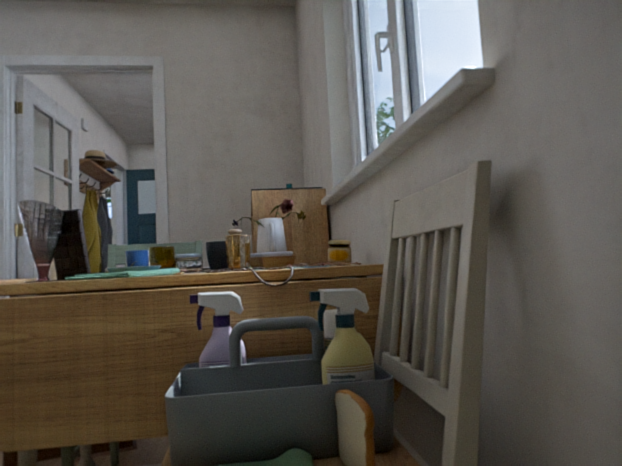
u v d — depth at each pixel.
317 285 0.983
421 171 0.929
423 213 0.781
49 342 0.908
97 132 4.517
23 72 2.668
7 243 2.547
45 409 0.896
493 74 0.645
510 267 0.628
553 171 0.532
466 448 0.567
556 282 0.535
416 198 0.824
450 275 0.657
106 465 1.789
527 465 0.608
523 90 0.582
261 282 1.070
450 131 0.791
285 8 2.851
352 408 0.641
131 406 0.916
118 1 2.715
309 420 0.696
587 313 0.488
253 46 2.805
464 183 0.639
